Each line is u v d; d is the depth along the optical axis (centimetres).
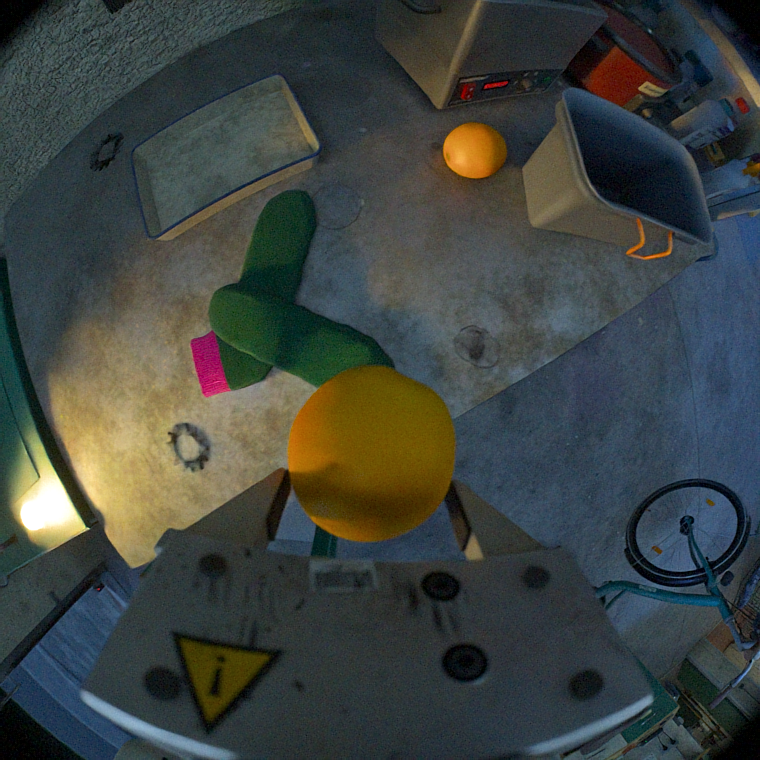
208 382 31.4
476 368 34.1
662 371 132.6
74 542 108.2
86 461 31.9
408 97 30.1
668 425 136.7
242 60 27.5
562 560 6.1
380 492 9.5
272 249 30.5
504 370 34.4
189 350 31.7
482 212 32.4
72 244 28.6
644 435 135.5
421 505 10.2
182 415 32.4
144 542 33.6
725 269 131.4
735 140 32.1
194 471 32.9
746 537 67.4
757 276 135.9
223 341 31.1
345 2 26.9
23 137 17.9
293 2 25.4
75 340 30.2
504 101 30.8
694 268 128.7
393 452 9.7
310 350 31.7
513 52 19.9
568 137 19.5
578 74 27.7
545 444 130.4
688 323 131.6
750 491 159.5
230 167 29.6
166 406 32.1
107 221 28.9
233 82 28.0
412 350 33.5
